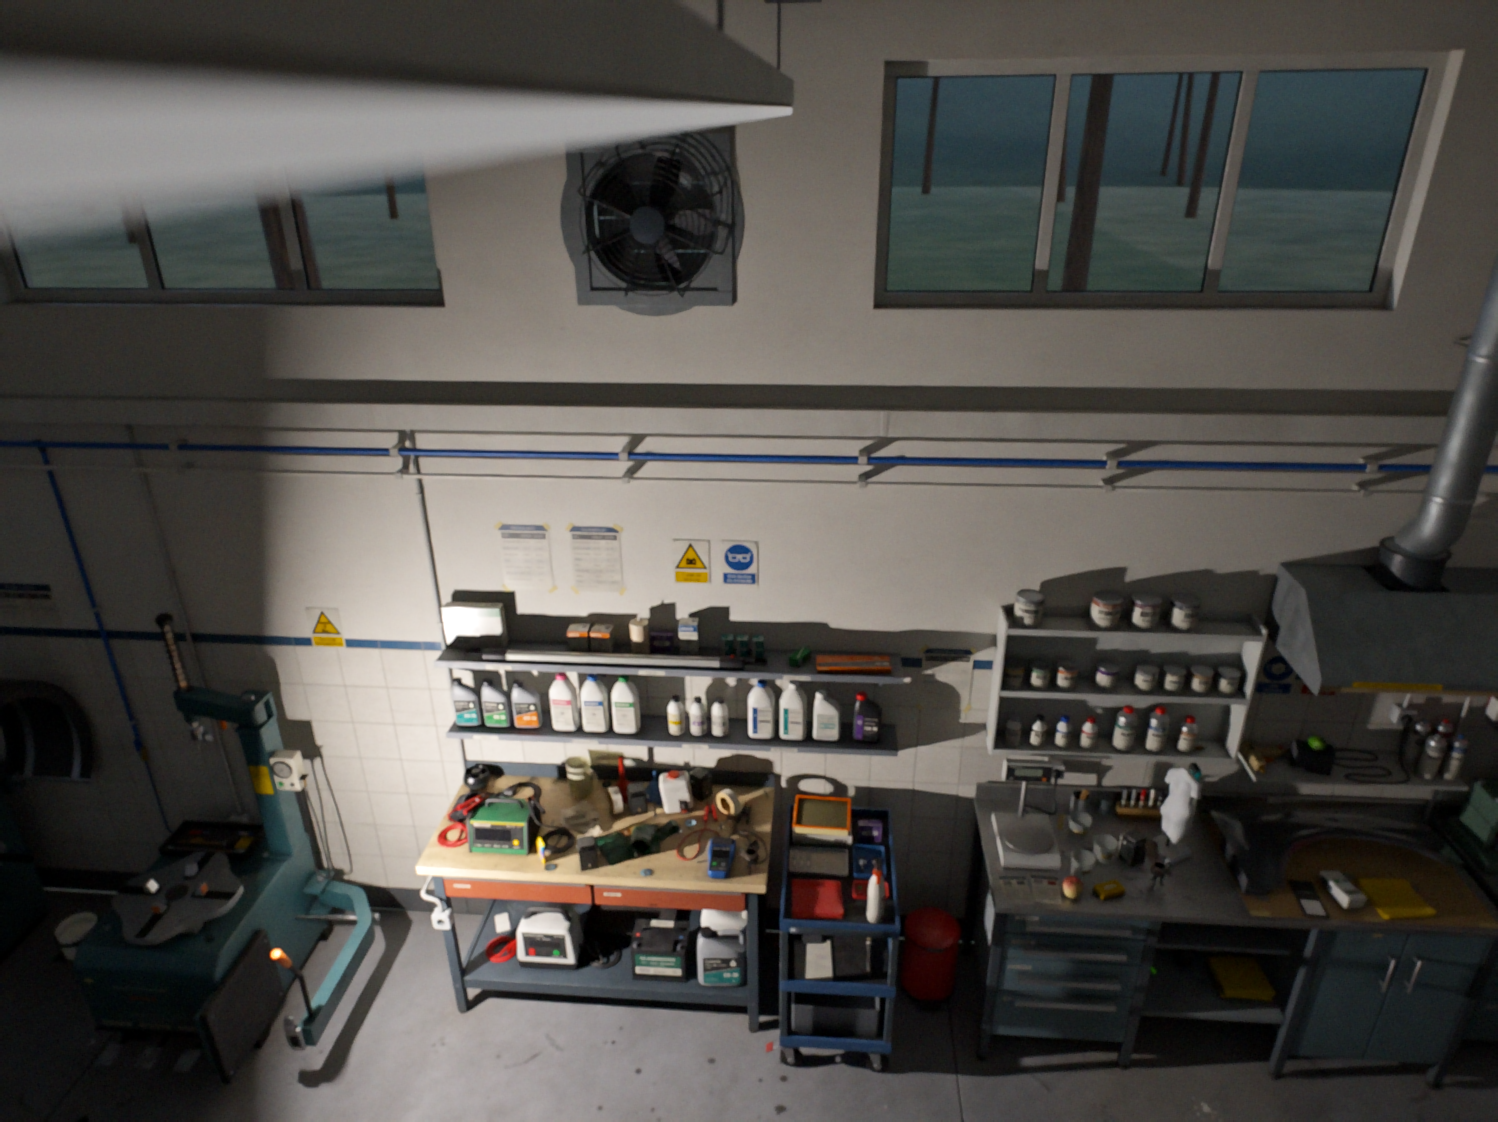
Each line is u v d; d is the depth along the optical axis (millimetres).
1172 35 3134
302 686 4503
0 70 135
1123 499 3796
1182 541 3848
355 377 3848
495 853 4100
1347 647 3537
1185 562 3884
